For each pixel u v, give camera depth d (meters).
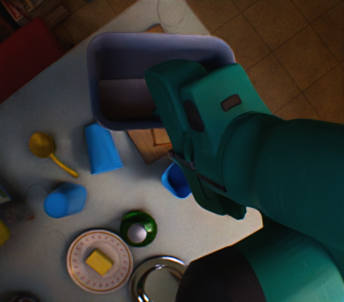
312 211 0.202
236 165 0.266
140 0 0.702
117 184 0.700
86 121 0.700
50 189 0.699
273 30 1.457
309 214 0.205
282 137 0.233
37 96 0.699
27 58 0.986
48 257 0.698
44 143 0.696
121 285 0.683
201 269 0.232
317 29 1.459
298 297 0.214
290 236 0.248
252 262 0.229
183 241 0.701
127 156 0.700
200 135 0.296
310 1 1.459
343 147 0.196
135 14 0.701
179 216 0.701
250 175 0.251
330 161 0.195
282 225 0.264
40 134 0.682
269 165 0.231
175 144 0.404
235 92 0.295
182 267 0.688
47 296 0.698
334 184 0.189
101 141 0.646
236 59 1.455
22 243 0.698
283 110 1.456
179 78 0.332
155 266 0.690
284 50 1.457
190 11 0.703
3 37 1.242
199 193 0.420
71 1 1.449
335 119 1.458
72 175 0.687
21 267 0.698
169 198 0.701
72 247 0.683
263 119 0.276
